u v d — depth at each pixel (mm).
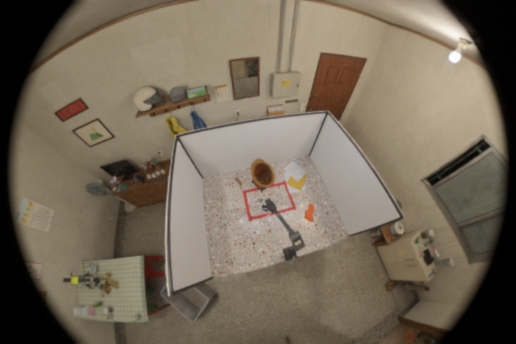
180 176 1220
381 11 669
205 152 1577
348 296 1609
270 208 1312
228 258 1407
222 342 1315
